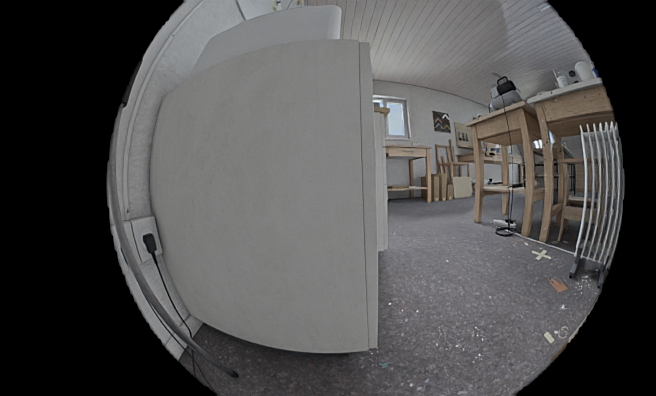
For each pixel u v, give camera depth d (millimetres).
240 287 165
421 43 1741
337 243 189
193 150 146
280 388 82
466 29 1184
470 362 133
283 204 177
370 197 196
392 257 764
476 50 1559
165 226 128
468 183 2767
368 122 193
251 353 153
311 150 180
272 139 172
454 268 578
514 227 835
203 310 141
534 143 3062
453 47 1669
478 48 1493
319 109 180
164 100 108
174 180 137
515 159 2812
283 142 174
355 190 190
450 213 1606
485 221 1157
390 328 314
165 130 122
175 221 137
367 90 191
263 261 173
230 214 163
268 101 168
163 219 127
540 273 305
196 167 149
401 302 424
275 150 173
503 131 835
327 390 110
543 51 665
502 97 742
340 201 188
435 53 1927
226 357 95
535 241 556
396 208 2105
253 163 168
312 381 129
